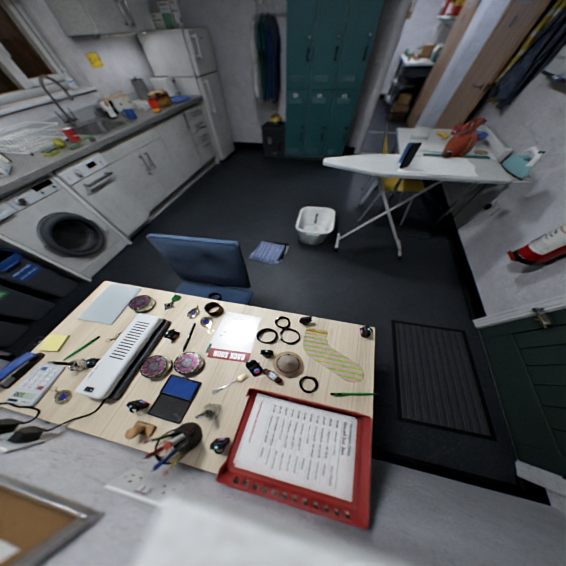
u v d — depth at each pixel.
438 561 0.407
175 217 2.387
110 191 1.761
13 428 0.517
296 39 2.093
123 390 0.635
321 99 2.495
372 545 0.411
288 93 2.506
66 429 0.604
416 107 3.829
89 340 0.753
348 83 2.316
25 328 1.527
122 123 1.898
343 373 0.655
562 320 0.994
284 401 0.608
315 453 0.532
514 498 0.855
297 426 0.569
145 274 1.856
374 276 1.760
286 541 0.140
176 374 0.671
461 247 1.821
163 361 0.661
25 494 0.336
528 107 1.537
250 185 2.794
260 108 3.026
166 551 0.139
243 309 0.814
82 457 0.488
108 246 1.905
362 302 1.605
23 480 0.380
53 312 1.637
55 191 1.442
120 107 2.069
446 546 0.457
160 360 0.663
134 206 2.016
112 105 1.984
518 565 0.447
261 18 2.058
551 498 0.866
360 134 3.058
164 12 2.100
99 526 0.322
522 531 0.598
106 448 0.550
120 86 2.148
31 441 0.489
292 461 0.524
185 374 0.638
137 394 0.638
